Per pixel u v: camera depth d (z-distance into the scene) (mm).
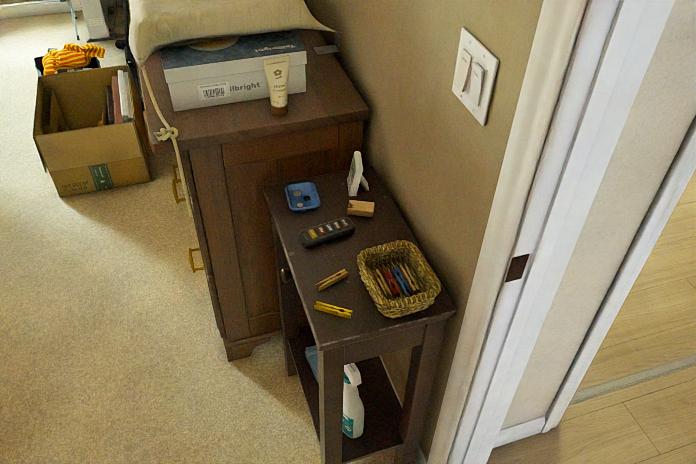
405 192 1364
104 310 2099
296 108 1419
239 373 1925
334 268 1237
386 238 1305
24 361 1940
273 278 1770
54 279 2198
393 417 1606
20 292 2150
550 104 760
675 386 1925
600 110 773
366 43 1410
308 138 1458
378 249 1207
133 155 2487
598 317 1409
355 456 1524
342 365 1187
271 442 1757
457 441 1386
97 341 2003
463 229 1106
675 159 1091
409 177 1320
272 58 1309
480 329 1102
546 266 985
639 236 1222
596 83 738
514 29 816
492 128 928
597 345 1514
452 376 1273
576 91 747
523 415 1696
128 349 1983
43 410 1816
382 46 1313
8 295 2139
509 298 1031
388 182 1466
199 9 1357
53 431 1767
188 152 1396
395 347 1216
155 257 2290
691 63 939
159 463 1704
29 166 2680
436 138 1138
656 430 1812
